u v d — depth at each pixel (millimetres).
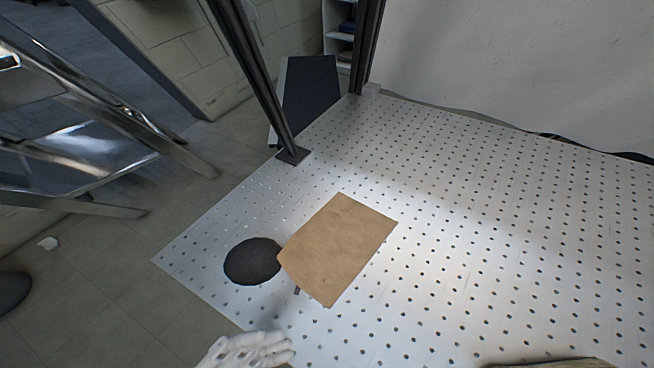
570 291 277
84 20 2726
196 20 1042
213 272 302
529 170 391
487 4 303
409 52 430
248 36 176
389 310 270
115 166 805
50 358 758
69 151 858
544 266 295
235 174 1217
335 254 309
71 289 888
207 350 760
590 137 406
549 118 405
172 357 751
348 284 286
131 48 934
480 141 436
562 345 246
